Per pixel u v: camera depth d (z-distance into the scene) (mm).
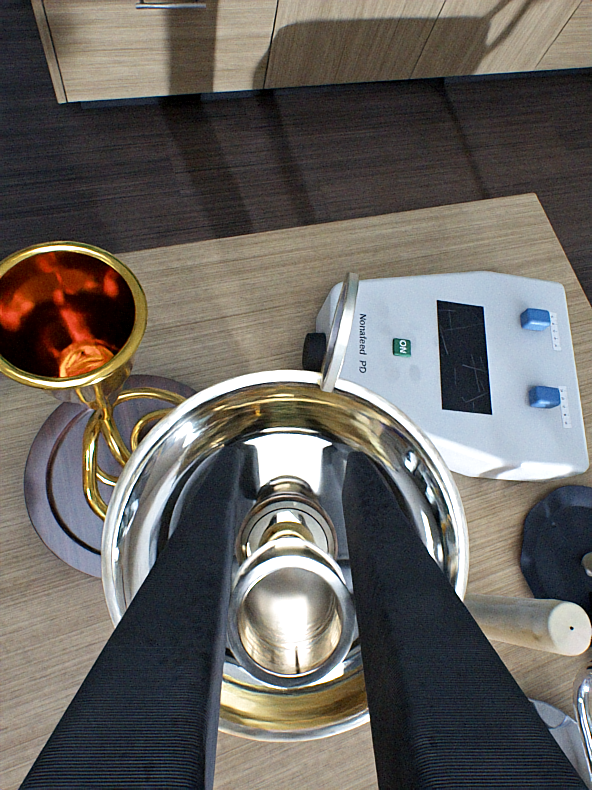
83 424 369
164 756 66
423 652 81
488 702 75
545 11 1415
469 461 395
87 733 68
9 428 375
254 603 134
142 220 1297
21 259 140
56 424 359
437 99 1639
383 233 496
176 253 446
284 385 169
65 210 1263
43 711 326
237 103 1474
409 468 173
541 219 543
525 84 1745
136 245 1272
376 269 482
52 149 1309
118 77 1221
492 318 422
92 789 62
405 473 174
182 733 69
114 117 1376
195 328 428
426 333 405
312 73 1376
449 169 1556
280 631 133
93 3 1053
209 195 1359
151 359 412
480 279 433
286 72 1349
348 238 486
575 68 1789
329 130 1510
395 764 76
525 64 1581
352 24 1275
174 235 1301
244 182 1394
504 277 438
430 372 395
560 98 1758
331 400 172
